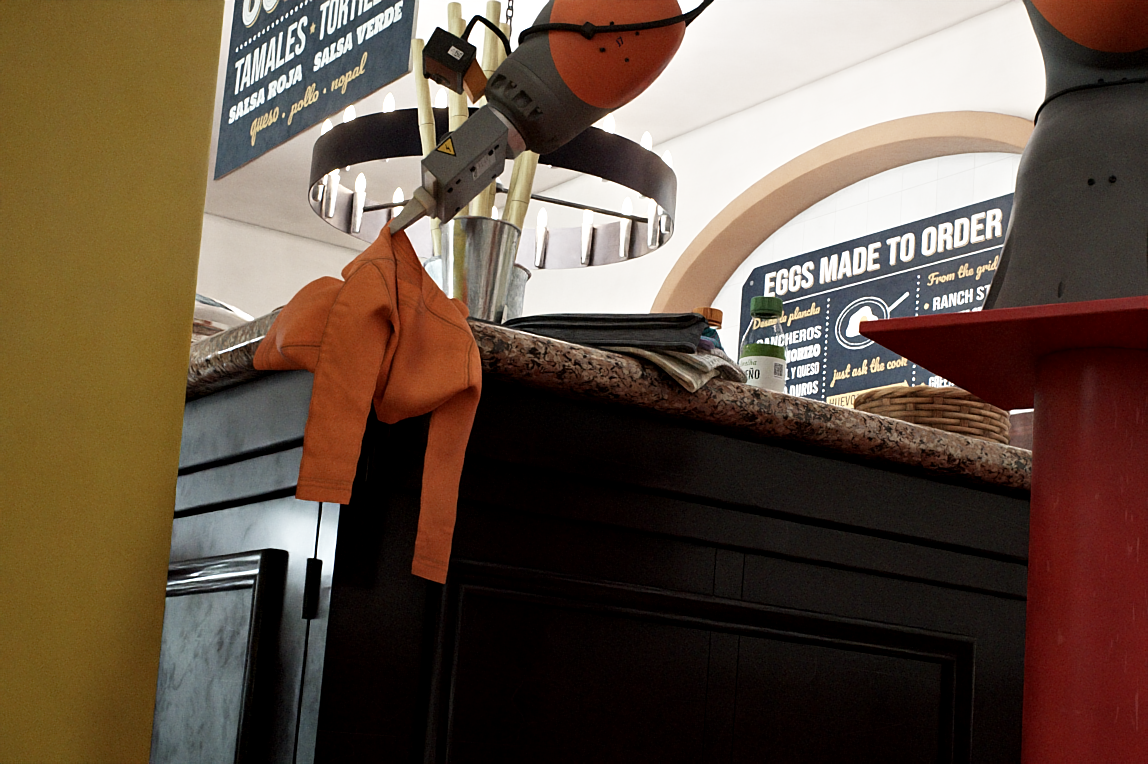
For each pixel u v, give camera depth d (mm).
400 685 1827
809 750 2100
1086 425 1630
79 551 1483
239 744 1873
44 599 1440
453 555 1859
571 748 1927
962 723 2219
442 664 1837
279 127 4362
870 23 7441
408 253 1842
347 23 4133
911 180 7605
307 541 1856
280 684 1854
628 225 6996
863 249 7691
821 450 2115
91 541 1499
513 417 1900
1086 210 1634
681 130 8800
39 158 1436
